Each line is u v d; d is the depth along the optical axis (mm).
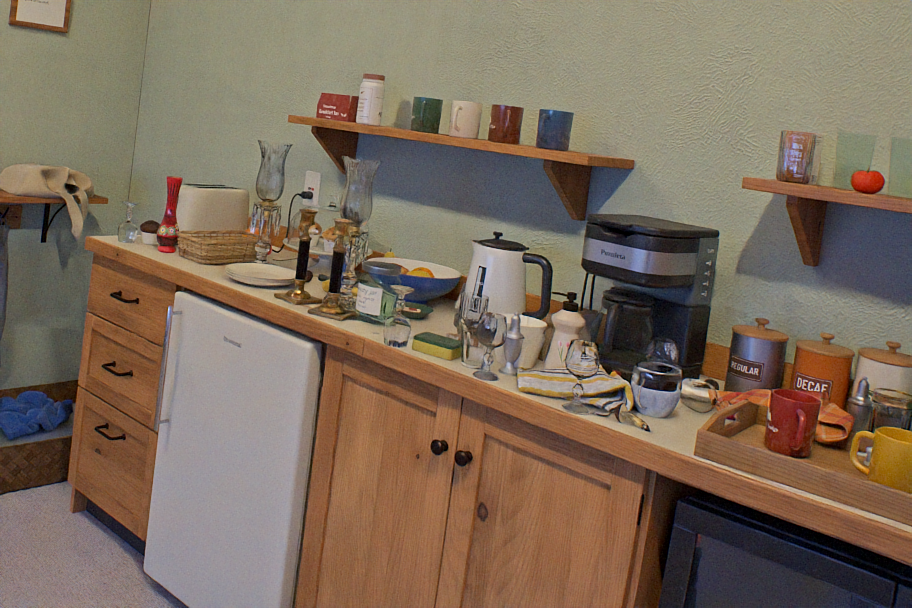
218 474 2331
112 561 2660
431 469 1882
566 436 1640
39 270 3571
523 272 2192
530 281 2402
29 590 2443
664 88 2171
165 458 2498
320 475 2109
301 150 3065
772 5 2001
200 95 3491
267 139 3195
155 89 3715
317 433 2124
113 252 2754
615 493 1592
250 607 2215
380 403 2003
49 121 3527
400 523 1944
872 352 1701
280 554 2150
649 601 1617
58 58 3522
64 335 3681
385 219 2777
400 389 1953
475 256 2217
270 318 2228
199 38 3517
